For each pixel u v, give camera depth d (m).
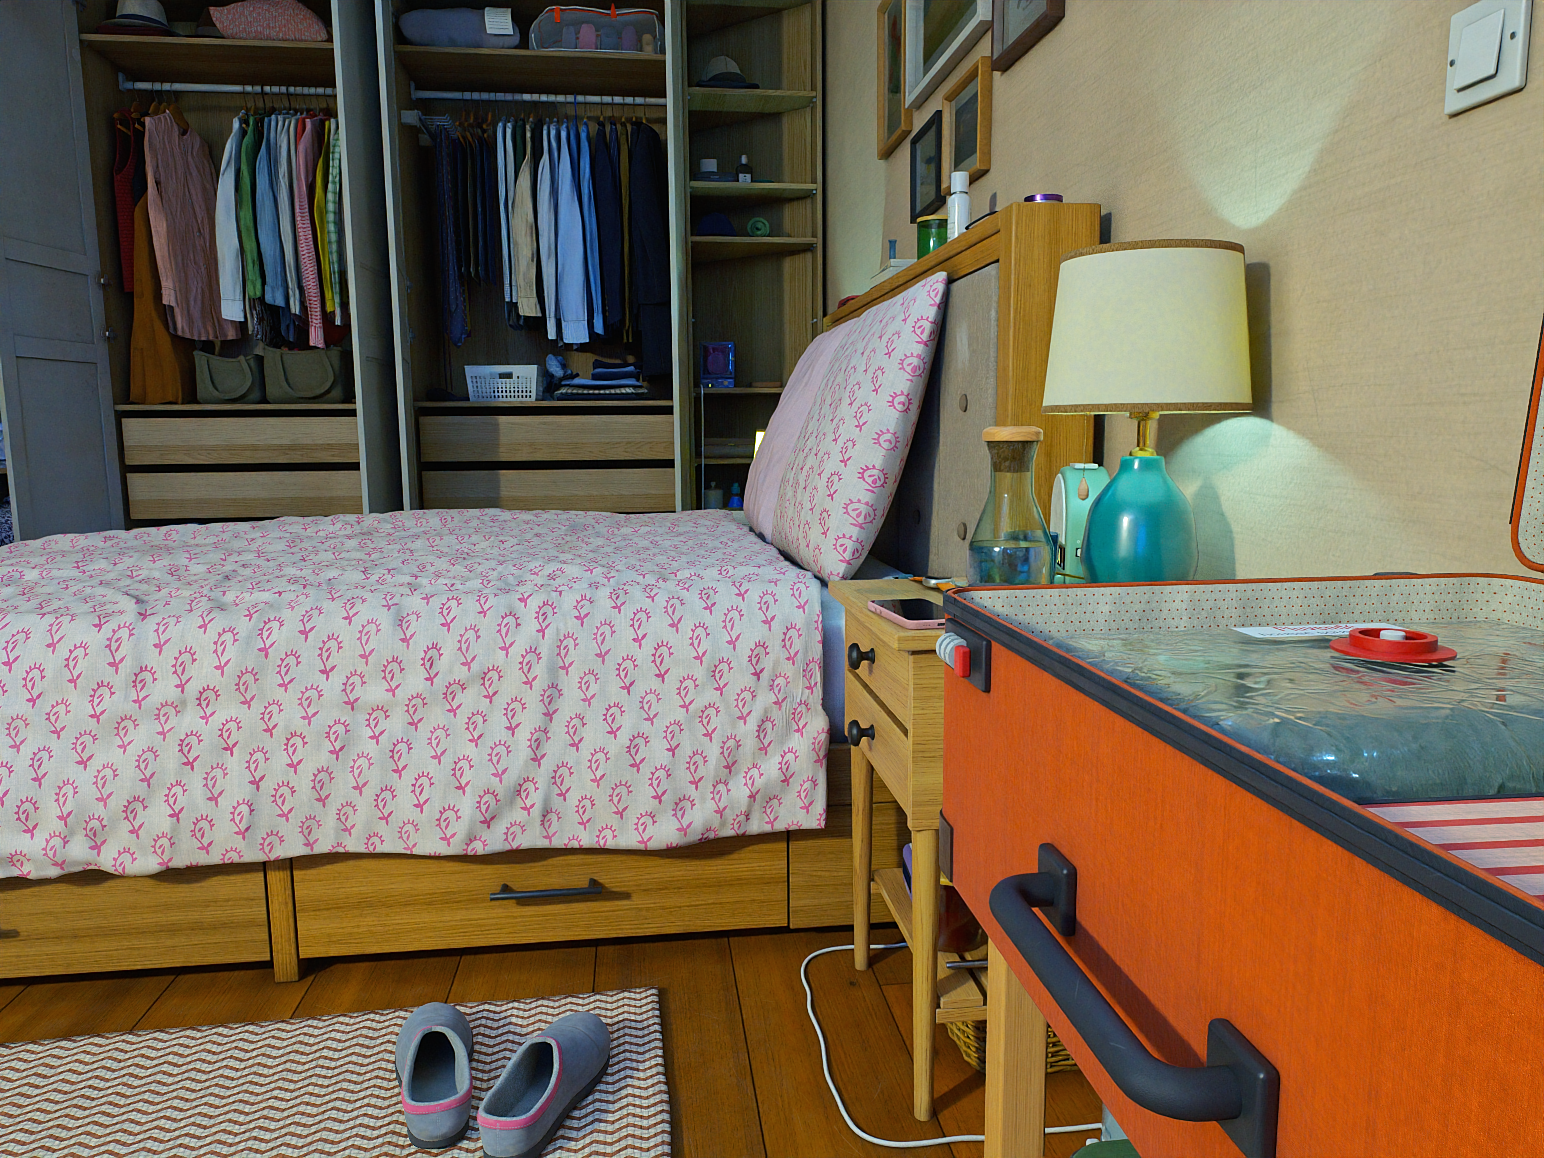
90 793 1.469
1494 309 0.903
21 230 3.348
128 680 1.500
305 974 1.623
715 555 2.008
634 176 3.896
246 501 3.890
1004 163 2.082
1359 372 1.074
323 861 1.581
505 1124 1.171
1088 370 1.186
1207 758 0.372
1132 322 1.155
